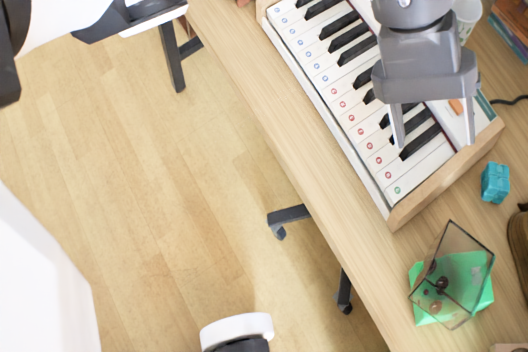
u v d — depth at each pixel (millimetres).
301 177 741
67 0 362
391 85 476
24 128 1750
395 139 527
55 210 1607
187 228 1532
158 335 1414
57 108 1764
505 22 766
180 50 1593
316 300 1400
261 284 1439
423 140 676
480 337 611
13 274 187
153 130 1679
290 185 1546
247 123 1648
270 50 836
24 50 346
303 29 787
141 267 1500
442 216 689
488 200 682
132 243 1533
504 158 709
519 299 620
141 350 1402
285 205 1523
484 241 664
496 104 748
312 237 1474
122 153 1659
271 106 793
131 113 1715
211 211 1544
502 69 773
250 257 1474
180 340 1402
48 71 1838
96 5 410
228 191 1563
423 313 603
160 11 458
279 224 1416
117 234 1550
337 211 714
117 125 1703
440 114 682
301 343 1358
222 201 1552
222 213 1537
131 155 1652
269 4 814
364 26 764
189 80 1740
